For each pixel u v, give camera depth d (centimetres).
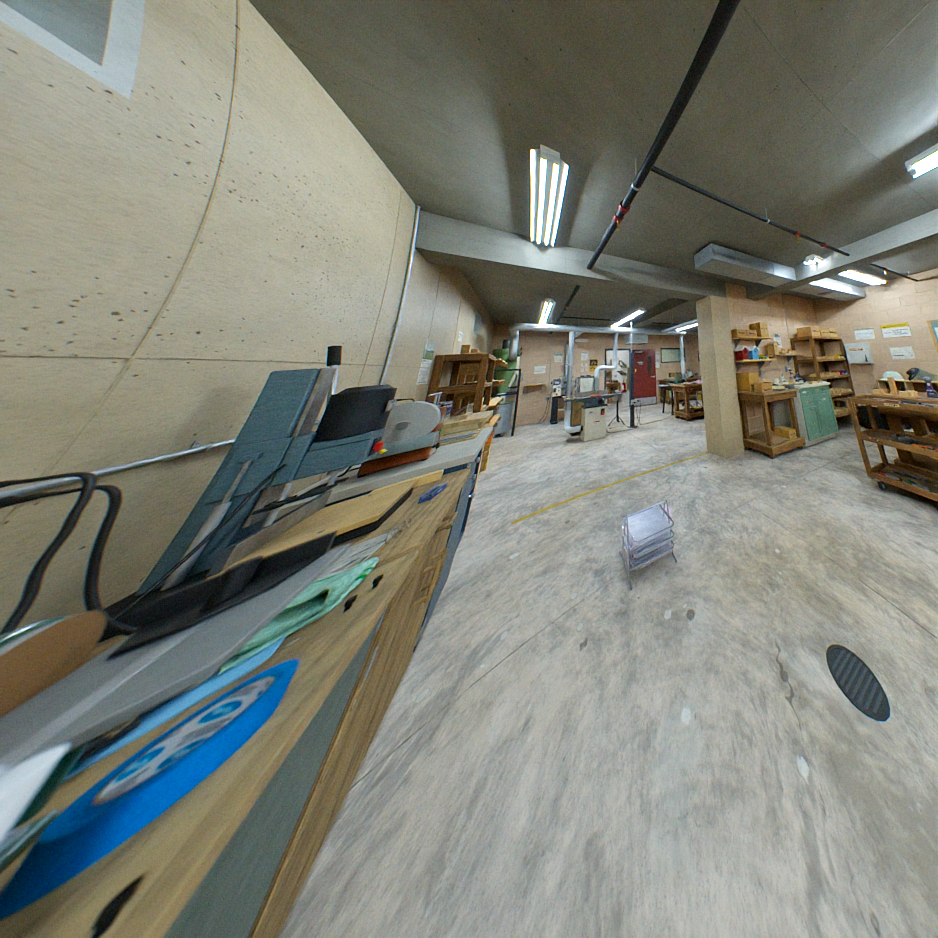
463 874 97.0
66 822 50.7
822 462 318.6
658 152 137.9
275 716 56.8
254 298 111.6
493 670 133.5
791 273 369.0
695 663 124.2
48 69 82.4
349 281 149.9
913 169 197.4
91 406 87.5
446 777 111.6
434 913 94.3
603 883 91.2
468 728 119.8
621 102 137.1
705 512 220.4
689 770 102.5
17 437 81.4
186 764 51.8
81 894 47.6
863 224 273.7
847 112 153.6
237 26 114.9
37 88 81.0
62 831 50.0
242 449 100.8
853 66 133.5
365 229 159.9
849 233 290.0
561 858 94.8
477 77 129.4
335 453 107.5
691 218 239.1
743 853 92.5
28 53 81.0
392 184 185.1
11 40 79.8
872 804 100.0
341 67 133.3
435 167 177.8
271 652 68.0
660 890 89.6
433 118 148.2
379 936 94.7
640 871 91.6
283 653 67.3
